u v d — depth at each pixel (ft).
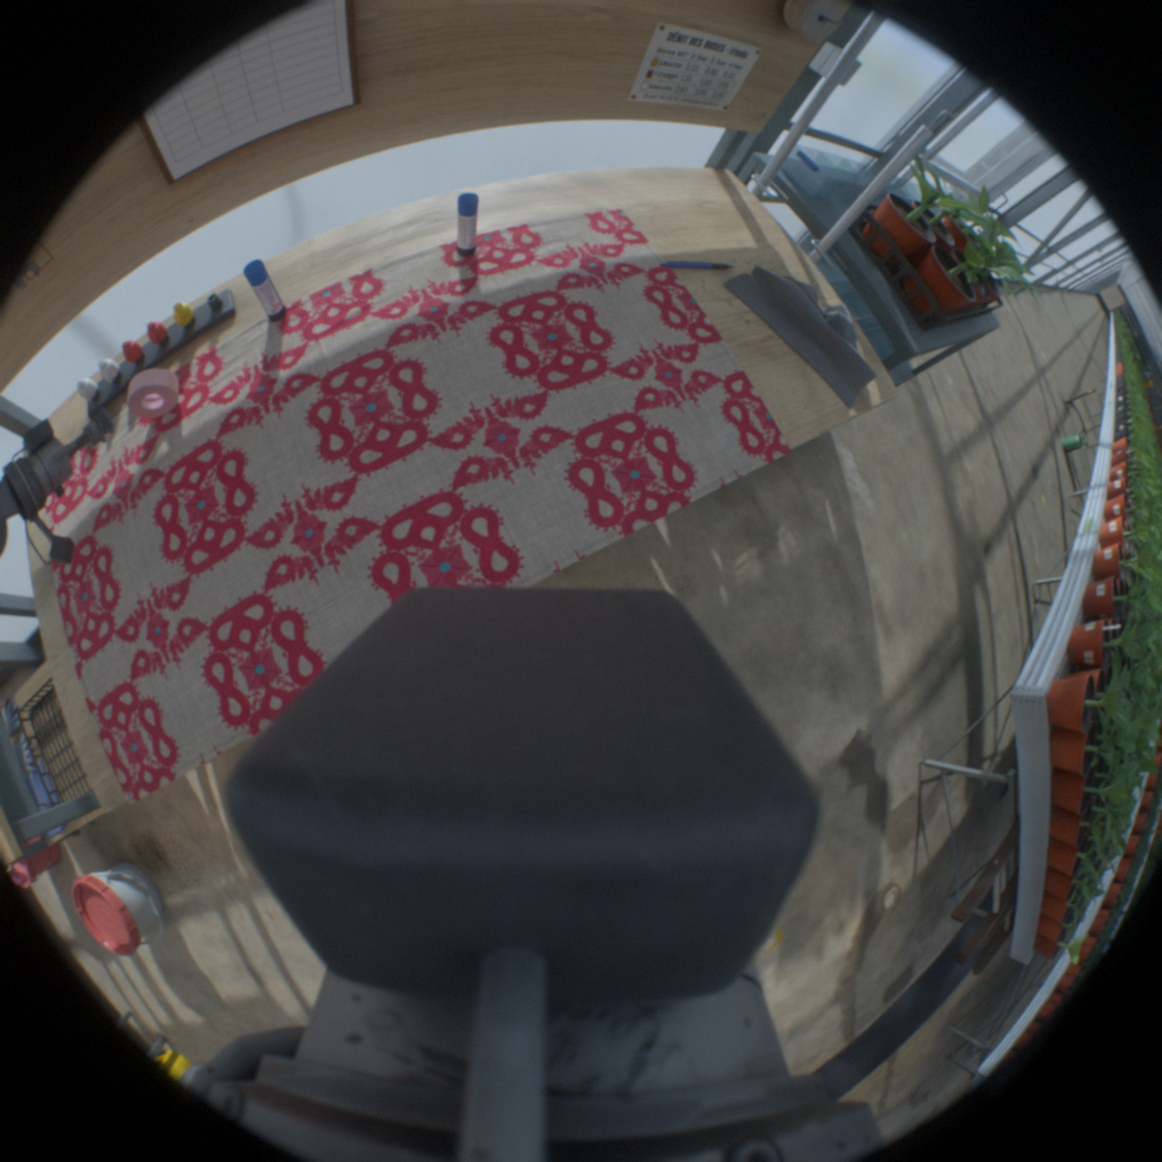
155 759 1.069
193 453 1.228
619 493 1.572
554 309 1.607
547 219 1.665
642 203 1.816
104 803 0.959
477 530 1.448
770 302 1.880
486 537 1.452
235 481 1.266
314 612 1.297
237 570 1.243
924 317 2.000
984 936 3.142
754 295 1.870
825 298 2.027
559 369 1.578
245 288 1.321
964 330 2.299
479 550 1.442
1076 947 2.064
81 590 1.039
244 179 0.867
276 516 1.295
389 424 1.416
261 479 1.291
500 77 0.972
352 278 1.433
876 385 2.018
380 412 1.413
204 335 1.265
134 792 1.016
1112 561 3.270
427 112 1.023
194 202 0.801
